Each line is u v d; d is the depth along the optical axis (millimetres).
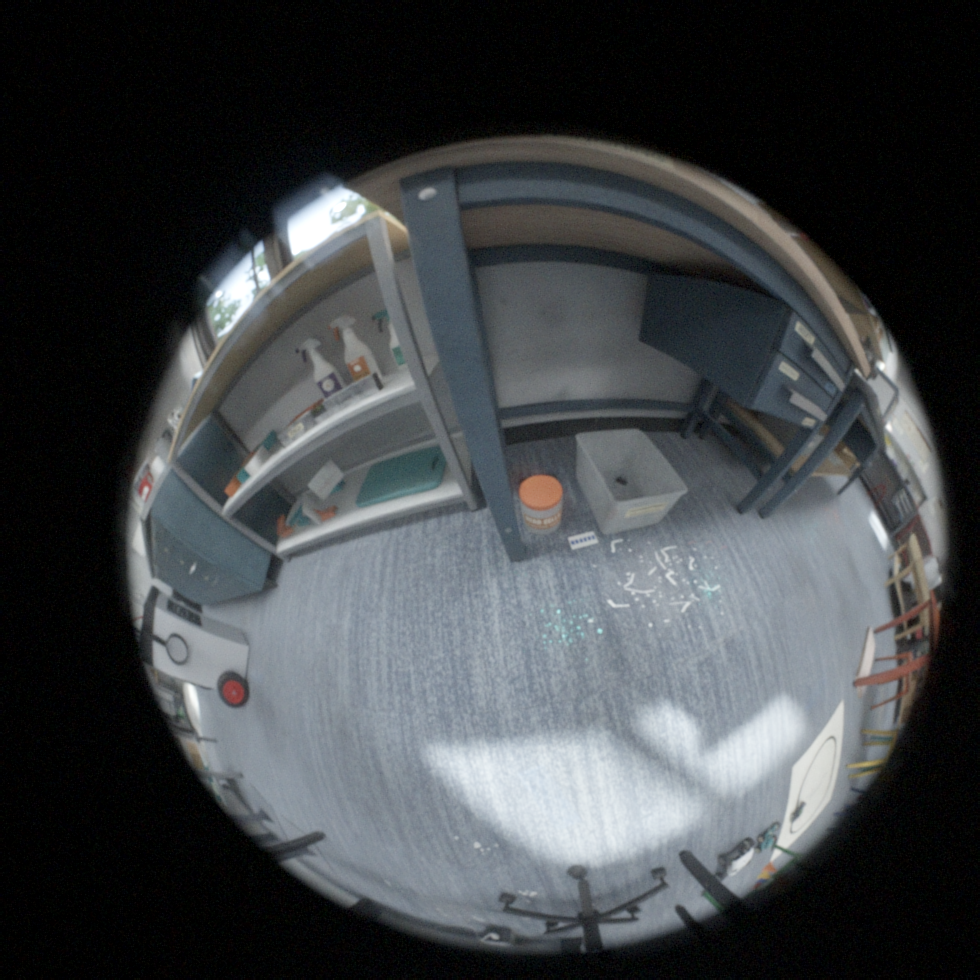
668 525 718
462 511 788
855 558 518
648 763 368
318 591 648
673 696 456
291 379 343
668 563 649
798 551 617
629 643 544
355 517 677
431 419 440
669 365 661
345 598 635
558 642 560
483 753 414
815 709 263
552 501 596
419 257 68
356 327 336
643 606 590
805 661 388
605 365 674
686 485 811
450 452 540
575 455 908
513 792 353
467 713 471
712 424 746
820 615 453
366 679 500
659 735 406
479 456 313
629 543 692
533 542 711
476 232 132
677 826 218
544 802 334
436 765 386
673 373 695
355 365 371
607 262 282
